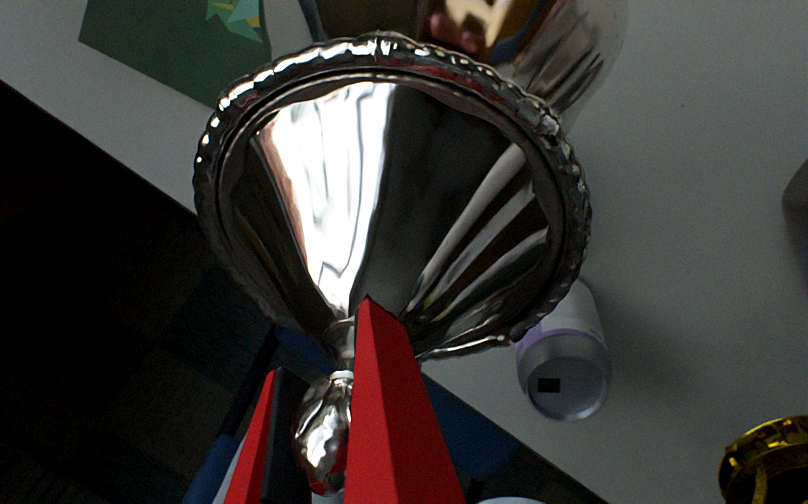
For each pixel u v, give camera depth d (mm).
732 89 495
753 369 592
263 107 160
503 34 200
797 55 481
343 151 152
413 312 148
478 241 156
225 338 1555
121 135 558
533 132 152
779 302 563
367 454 105
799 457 564
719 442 629
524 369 483
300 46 220
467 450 1012
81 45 530
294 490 130
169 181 572
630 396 617
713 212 536
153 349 1589
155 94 540
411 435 111
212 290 1503
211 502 736
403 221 148
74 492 1768
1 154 988
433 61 146
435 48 146
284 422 139
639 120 511
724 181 524
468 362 620
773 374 592
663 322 582
